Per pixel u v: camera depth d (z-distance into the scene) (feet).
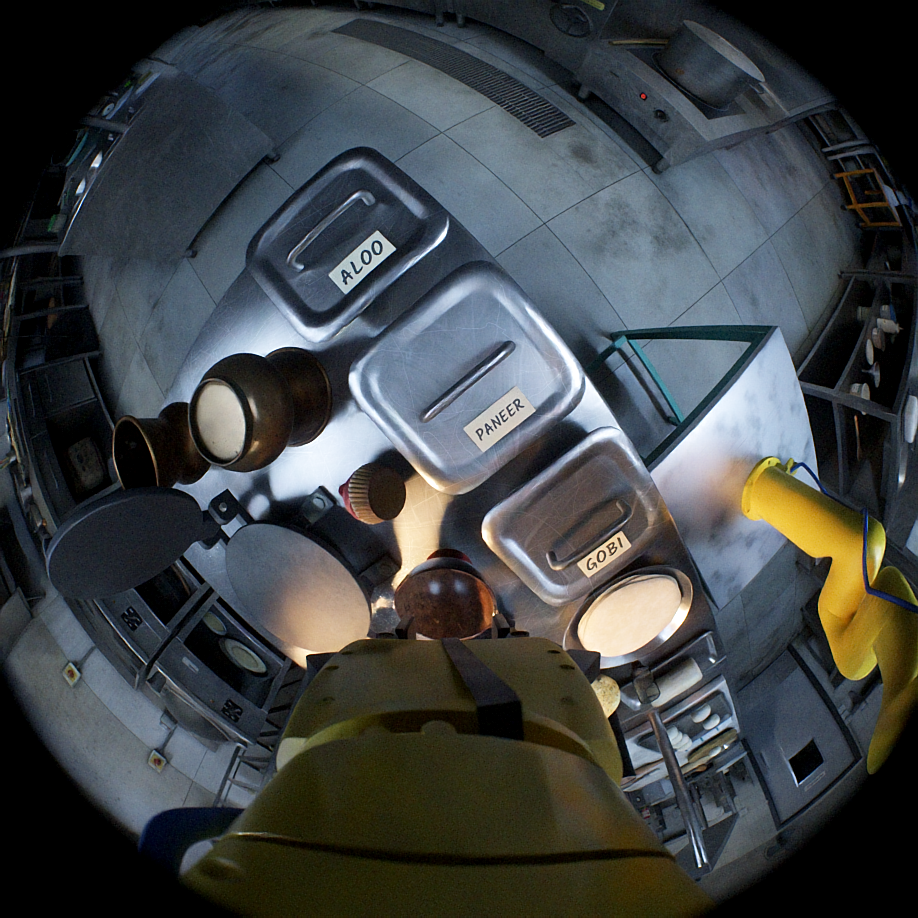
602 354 3.331
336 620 1.264
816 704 3.394
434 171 3.026
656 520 1.062
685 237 3.153
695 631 1.569
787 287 3.151
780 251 2.944
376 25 1.577
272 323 1.069
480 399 0.957
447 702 0.168
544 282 3.493
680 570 1.305
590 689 0.258
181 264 3.193
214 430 0.752
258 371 0.768
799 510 1.013
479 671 0.241
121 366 3.639
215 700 2.737
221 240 3.155
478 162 2.979
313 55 1.822
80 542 0.383
